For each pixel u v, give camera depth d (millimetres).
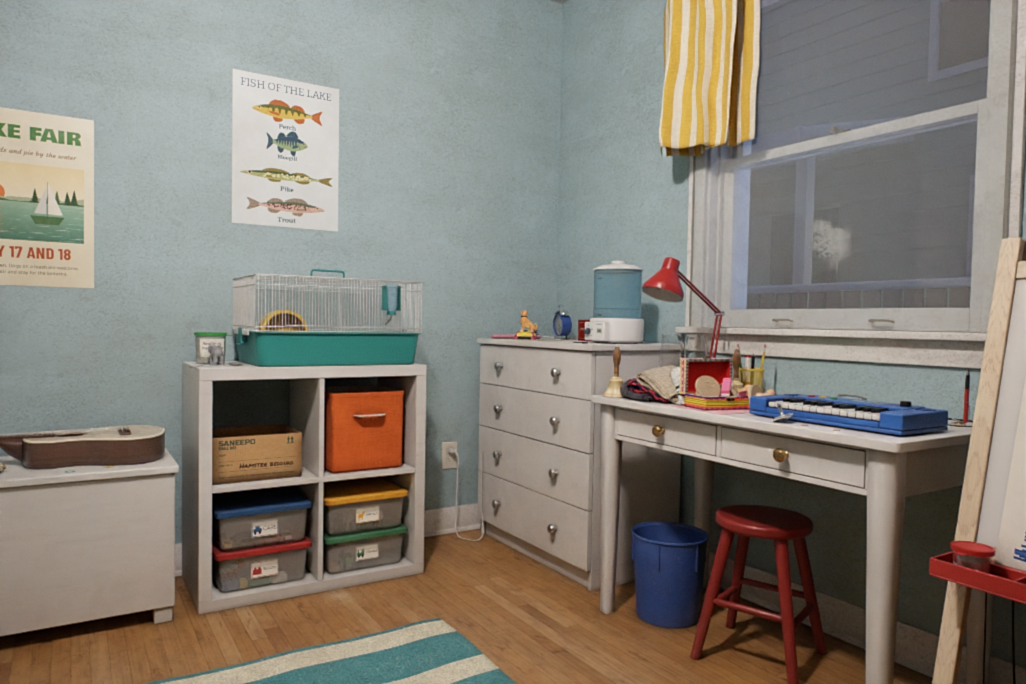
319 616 2213
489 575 2599
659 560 2160
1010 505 1336
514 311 3273
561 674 1876
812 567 2230
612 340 2553
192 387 2306
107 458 2112
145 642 2015
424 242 3021
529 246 3303
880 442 1467
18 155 2263
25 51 2264
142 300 2467
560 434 2580
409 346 2559
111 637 2043
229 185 2602
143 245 2462
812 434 1602
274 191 2685
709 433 1909
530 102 3275
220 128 2578
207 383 2197
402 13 2929
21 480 1928
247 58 2617
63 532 1995
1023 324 1400
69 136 2334
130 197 2435
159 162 2478
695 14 2489
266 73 2655
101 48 2373
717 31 2430
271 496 2476
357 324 2879
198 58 2530
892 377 2011
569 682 1834
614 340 2552
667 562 2155
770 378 2362
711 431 1903
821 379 2201
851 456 1562
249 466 2316
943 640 1385
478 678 1826
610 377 2472
